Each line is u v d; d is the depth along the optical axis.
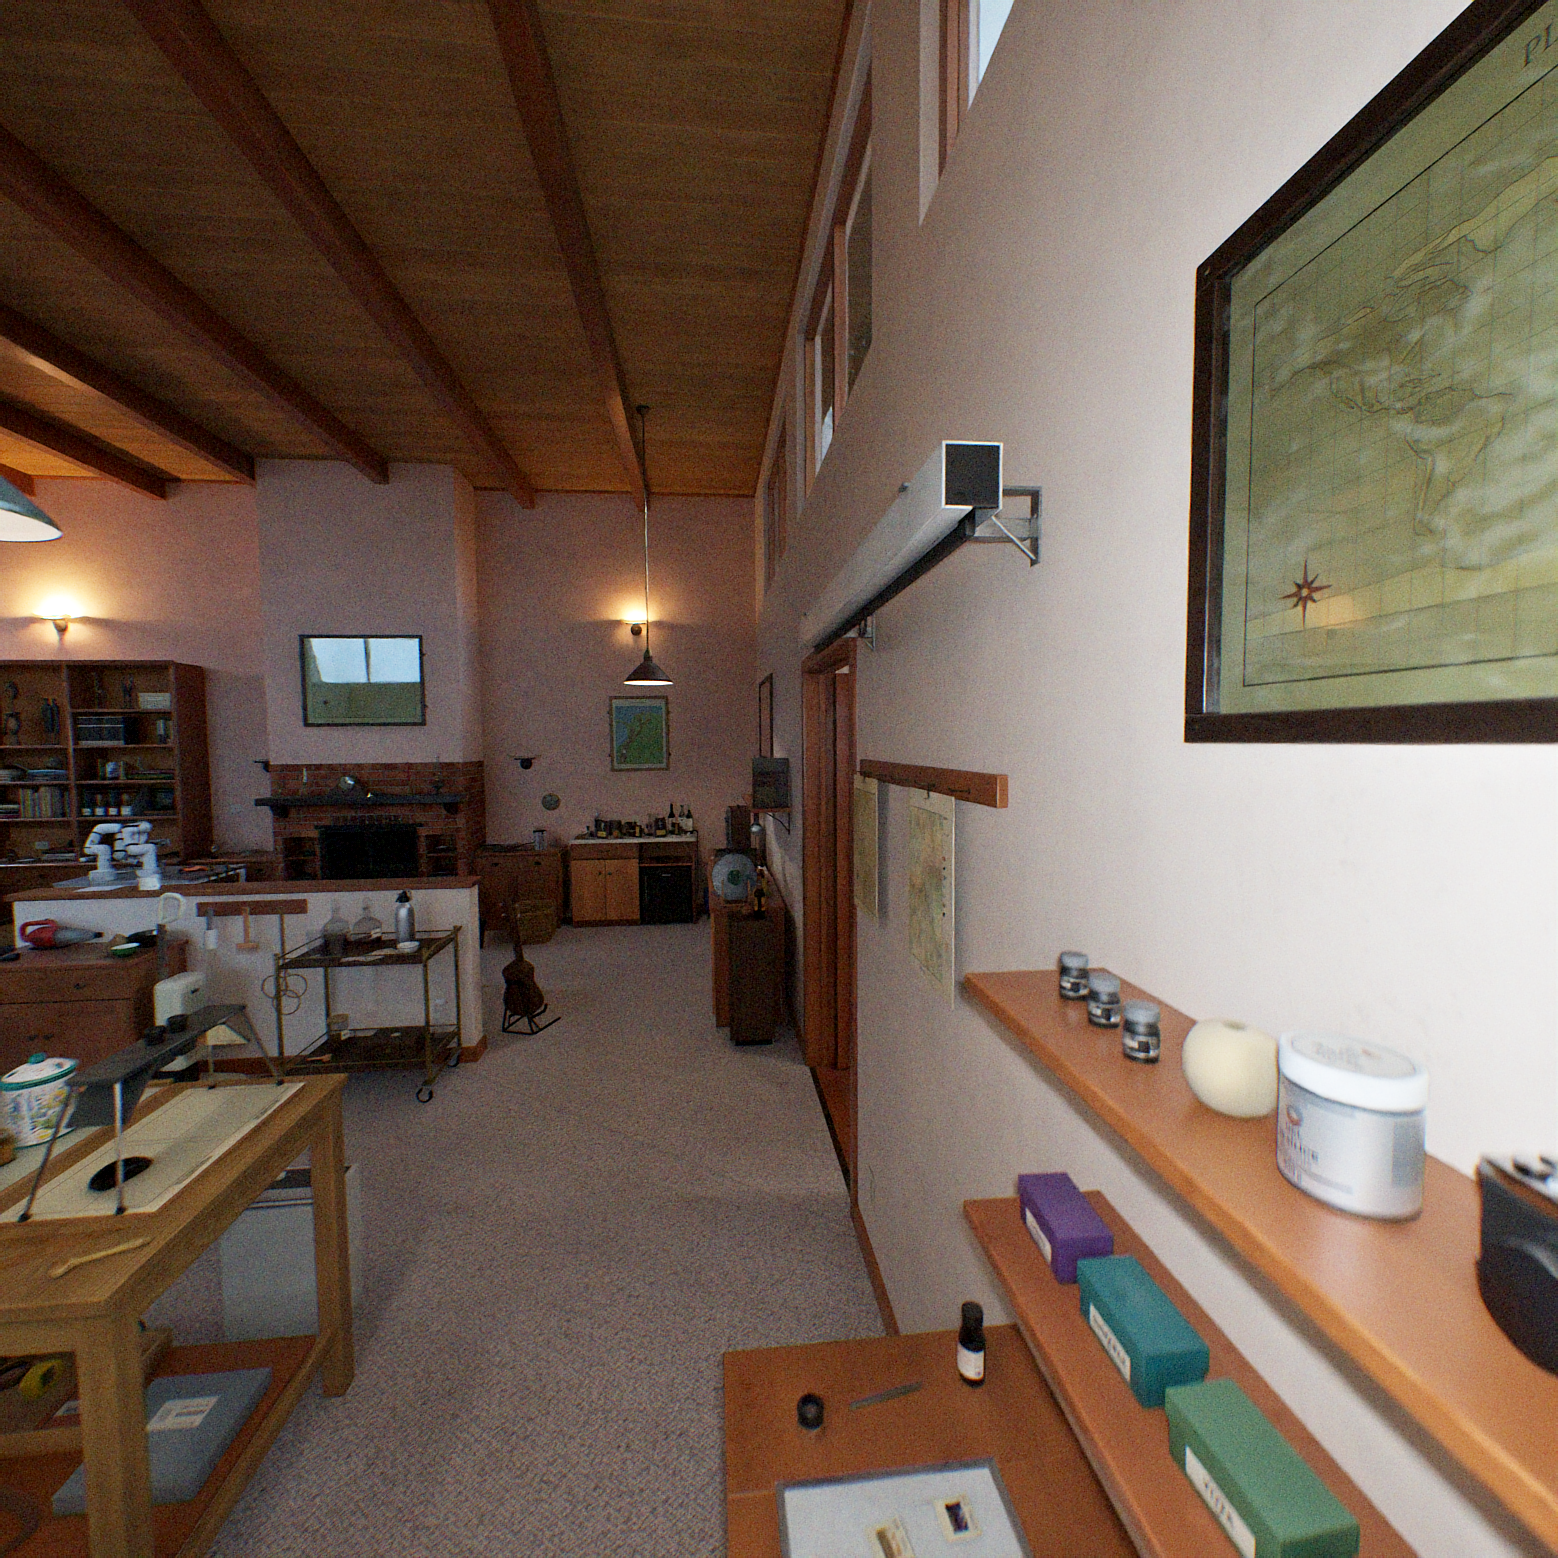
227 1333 2.040
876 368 2.132
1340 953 0.594
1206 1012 0.755
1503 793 0.470
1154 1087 0.621
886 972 2.119
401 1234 2.571
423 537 6.316
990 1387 1.118
